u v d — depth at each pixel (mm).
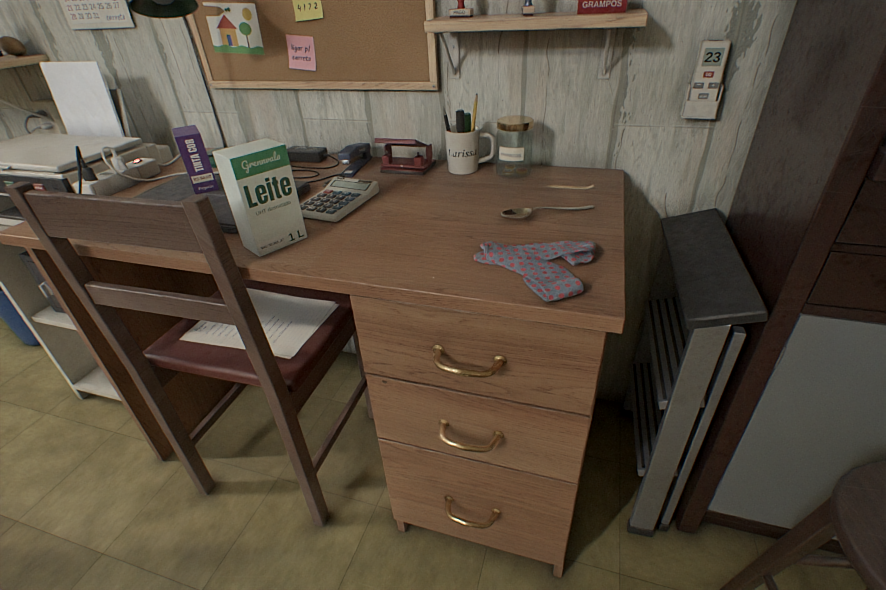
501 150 1006
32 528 1196
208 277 1421
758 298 739
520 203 917
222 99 1286
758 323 793
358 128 1211
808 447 872
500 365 695
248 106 1274
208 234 684
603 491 1206
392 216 895
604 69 954
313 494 1090
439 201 945
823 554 1052
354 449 1353
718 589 1003
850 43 615
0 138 1647
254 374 962
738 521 1036
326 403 1509
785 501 963
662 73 943
